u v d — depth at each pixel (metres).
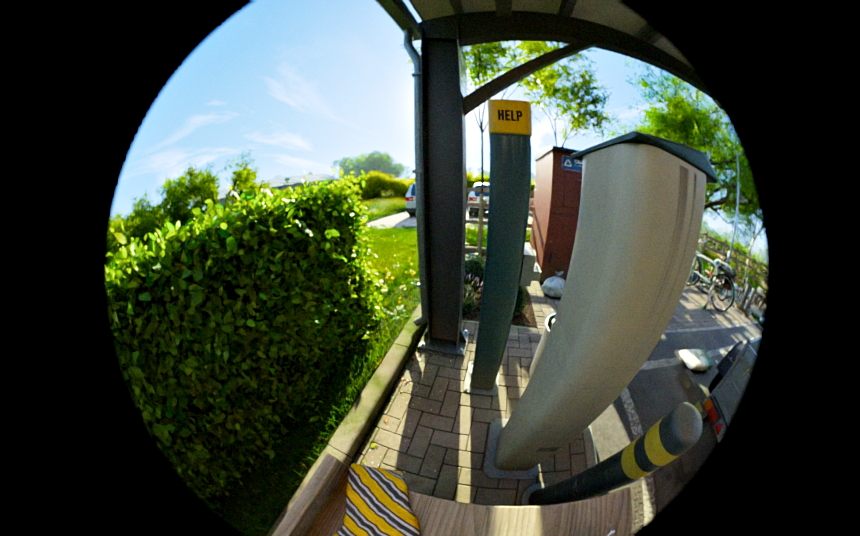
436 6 0.515
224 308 0.549
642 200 0.175
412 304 1.972
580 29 0.370
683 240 0.157
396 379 1.255
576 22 0.342
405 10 0.494
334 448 0.711
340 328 1.286
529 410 0.506
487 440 0.832
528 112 0.535
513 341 1.585
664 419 0.146
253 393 0.663
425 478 0.640
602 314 0.268
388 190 19.445
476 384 1.150
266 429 0.583
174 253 0.313
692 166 0.105
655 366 0.955
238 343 0.614
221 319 0.518
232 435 0.389
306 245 1.017
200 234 0.413
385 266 2.916
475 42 0.689
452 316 1.511
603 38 0.338
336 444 0.700
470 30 0.609
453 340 1.609
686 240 0.154
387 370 1.223
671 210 0.153
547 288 2.172
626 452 0.193
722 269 1.028
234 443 0.413
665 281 0.192
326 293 1.136
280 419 0.728
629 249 0.212
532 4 0.368
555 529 0.073
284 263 0.795
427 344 1.574
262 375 0.682
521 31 0.532
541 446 0.465
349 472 0.175
